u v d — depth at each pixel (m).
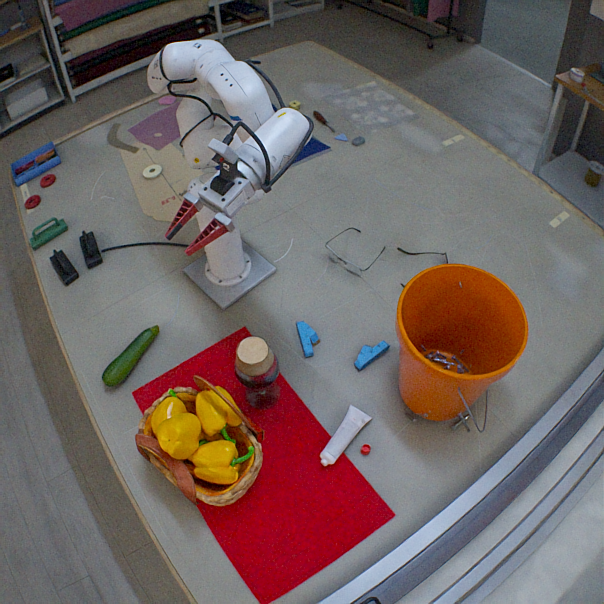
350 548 0.883
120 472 0.992
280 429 1.047
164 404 0.930
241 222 1.436
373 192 1.498
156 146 1.703
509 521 0.891
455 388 0.863
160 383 1.121
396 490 0.957
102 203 1.528
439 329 1.096
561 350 1.136
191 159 1.062
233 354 1.164
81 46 3.448
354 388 1.106
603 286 1.254
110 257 1.376
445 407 0.958
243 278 1.280
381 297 1.256
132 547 1.680
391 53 4.040
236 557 0.877
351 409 1.048
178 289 1.294
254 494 0.960
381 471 0.985
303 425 1.051
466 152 1.627
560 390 1.069
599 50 2.203
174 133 1.751
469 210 1.444
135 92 3.783
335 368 1.139
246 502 0.949
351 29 4.420
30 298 2.455
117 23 3.529
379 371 1.129
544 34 4.668
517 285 1.265
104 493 1.816
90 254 1.339
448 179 1.534
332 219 1.430
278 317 1.230
